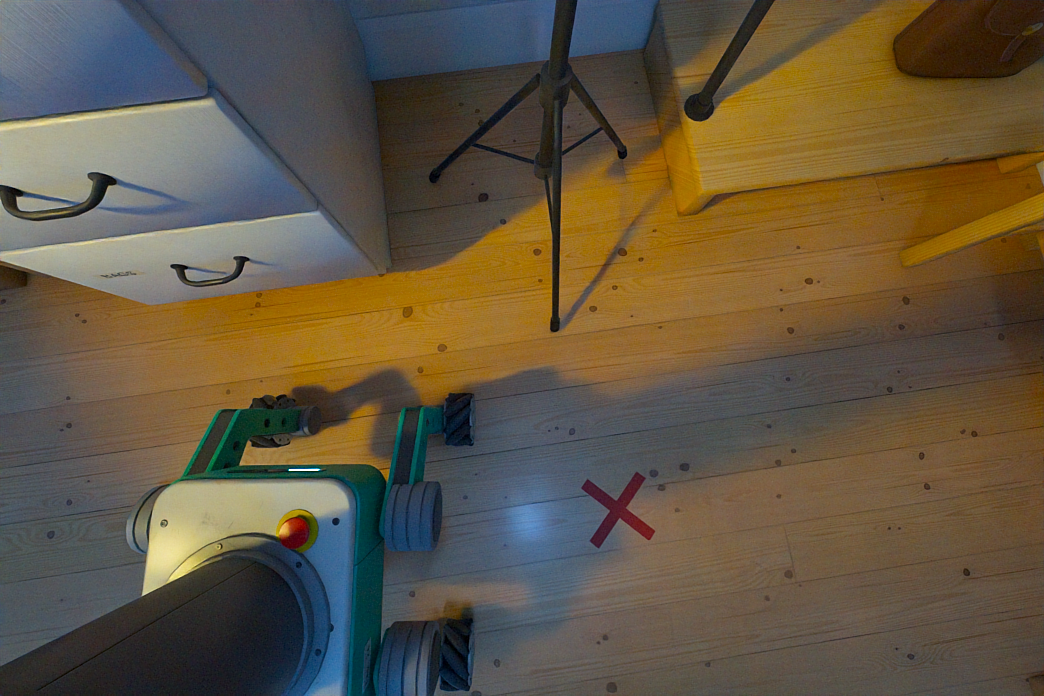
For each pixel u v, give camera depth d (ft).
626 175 3.083
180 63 0.997
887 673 2.562
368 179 2.514
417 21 2.802
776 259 2.986
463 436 2.463
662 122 3.061
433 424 2.214
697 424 2.796
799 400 2.826
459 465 2.744
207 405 2.797
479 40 2.985
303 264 2.197
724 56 2.292
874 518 2.706
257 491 1.448
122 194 1.429
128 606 1.023
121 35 0.905
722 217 3.035
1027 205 2.251
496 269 2.961
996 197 3.073
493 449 2.762
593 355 2.867
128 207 1.505
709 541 2.678
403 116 3.150
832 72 2.746
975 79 2.744
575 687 2.539
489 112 3.160
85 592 2.608
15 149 1.171
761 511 2.709
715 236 3.011
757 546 2.675
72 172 1.292
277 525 1.431
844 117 2.693
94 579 2.620
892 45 2.781
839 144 2.662
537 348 2.872
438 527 1.727
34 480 2.713
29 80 0.977
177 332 2.875
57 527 2.668
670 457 2.760
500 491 2.720
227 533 1.426
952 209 3.055
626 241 3.001
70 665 0.789
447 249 2.983
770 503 2.718
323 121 1.879
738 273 2.967
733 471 2.749
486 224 3.015
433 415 2.190
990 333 2.908
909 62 2.639
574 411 2.805
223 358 2.848
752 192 3.068
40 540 2.655
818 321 2.915
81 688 0.756
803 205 3.054
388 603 2.608
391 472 1.766
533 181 3.071
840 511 2.712
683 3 2.824
